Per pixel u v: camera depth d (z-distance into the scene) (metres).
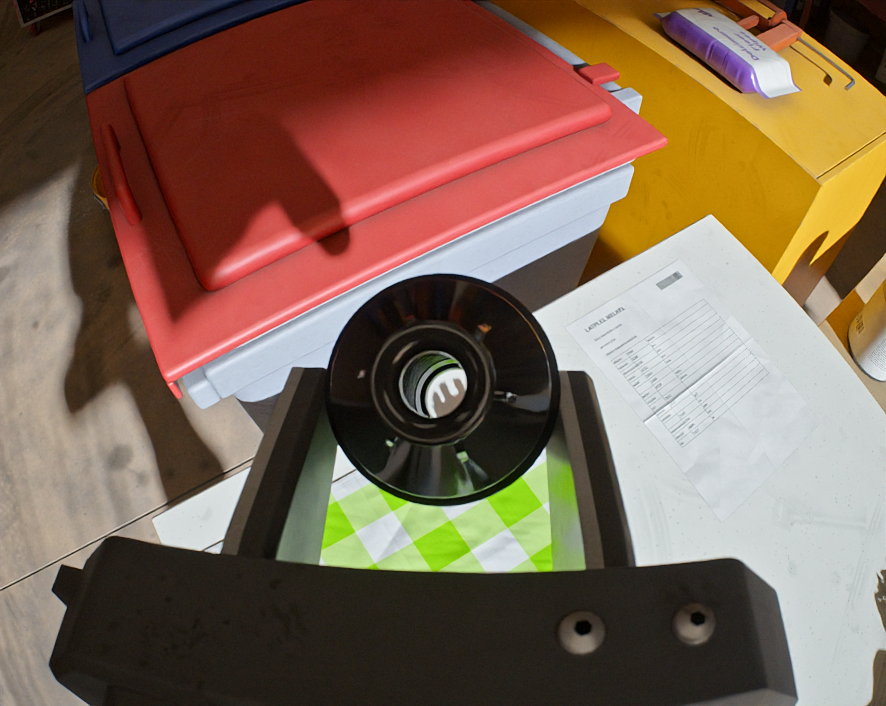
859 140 0.620
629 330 0.572
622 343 0.564
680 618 0.064
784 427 0.512
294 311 0.472
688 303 0.589
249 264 0.473
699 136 0.702
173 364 0.442
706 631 0.062
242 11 0.759
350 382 0.109
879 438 0.499
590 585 0.071
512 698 0.059
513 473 0.119
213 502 0.481
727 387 0.537
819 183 0.560
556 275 0.744
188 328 0.459
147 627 0.065
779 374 0.544
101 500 1.269
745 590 0.068
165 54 0.732
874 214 1.821
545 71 0.607
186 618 0.067
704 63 0.679
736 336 0.568
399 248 0.500
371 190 0.504
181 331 0.458
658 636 0.064
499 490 0.120
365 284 0.518
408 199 0.524
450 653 0.065
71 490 1.277
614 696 0.058
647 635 0.064
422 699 0.060
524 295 0.737
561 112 0.566
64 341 1.512
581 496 0.098
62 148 2.009
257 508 0.097
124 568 0.072
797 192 0.598
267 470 0.105
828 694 0.363
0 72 2.550
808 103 0.653
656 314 0.582
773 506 0.471
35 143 2.055
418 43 0.638
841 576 0.426
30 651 1.031
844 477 0.480
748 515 0.469
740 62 0.610
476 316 0.107
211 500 0.482
